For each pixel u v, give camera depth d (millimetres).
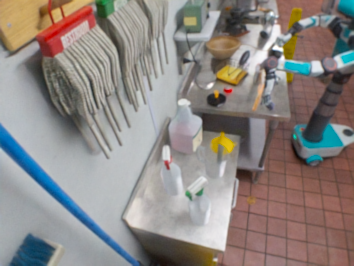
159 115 1152
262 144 1919
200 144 1202
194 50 1702
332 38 3669
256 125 2085
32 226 463
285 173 1979
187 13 1104
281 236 1609
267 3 2655
